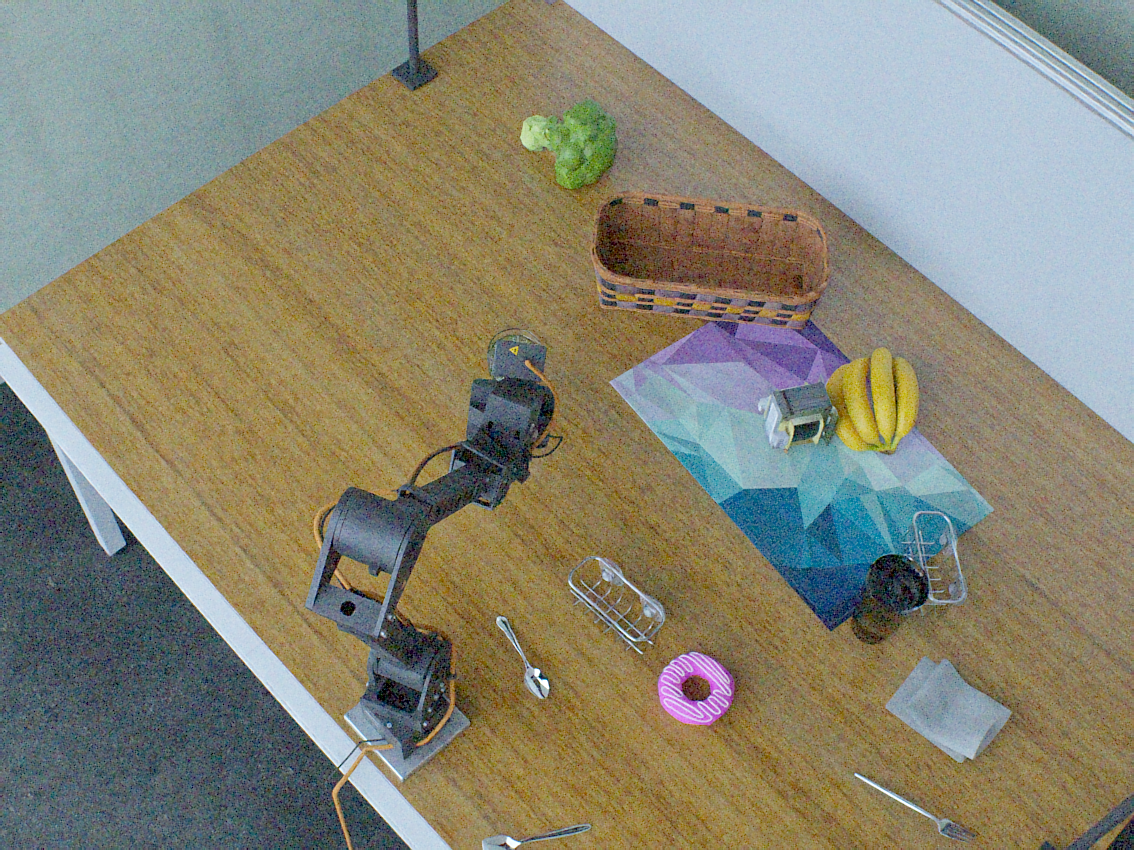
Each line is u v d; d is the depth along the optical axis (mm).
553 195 2470
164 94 2889
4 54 2533
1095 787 1955
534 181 2485
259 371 2254
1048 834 1917
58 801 2655
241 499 2134
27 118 2677
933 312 2379
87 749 2713
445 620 2048
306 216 2422
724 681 1982
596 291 2366
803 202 2491
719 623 2066
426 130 2537
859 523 2159
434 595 2068
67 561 2920
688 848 1890
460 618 2051
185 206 2423
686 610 2074
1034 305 2256
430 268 2375
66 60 2646
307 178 2467
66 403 2206
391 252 2389
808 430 2171
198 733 2744
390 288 2350
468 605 2062
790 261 2412
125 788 2677
